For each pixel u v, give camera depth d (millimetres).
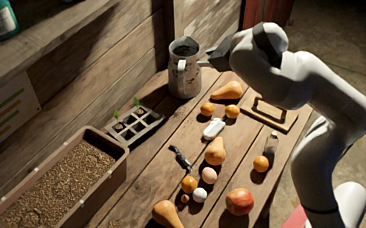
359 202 812
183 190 1090
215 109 1346
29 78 914
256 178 1142
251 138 1250
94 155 1074
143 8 1226
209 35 1952
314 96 681
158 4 1298
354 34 3062
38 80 943
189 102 1373
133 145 1239
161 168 1174
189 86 1338
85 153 1079
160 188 1124
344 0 3430
